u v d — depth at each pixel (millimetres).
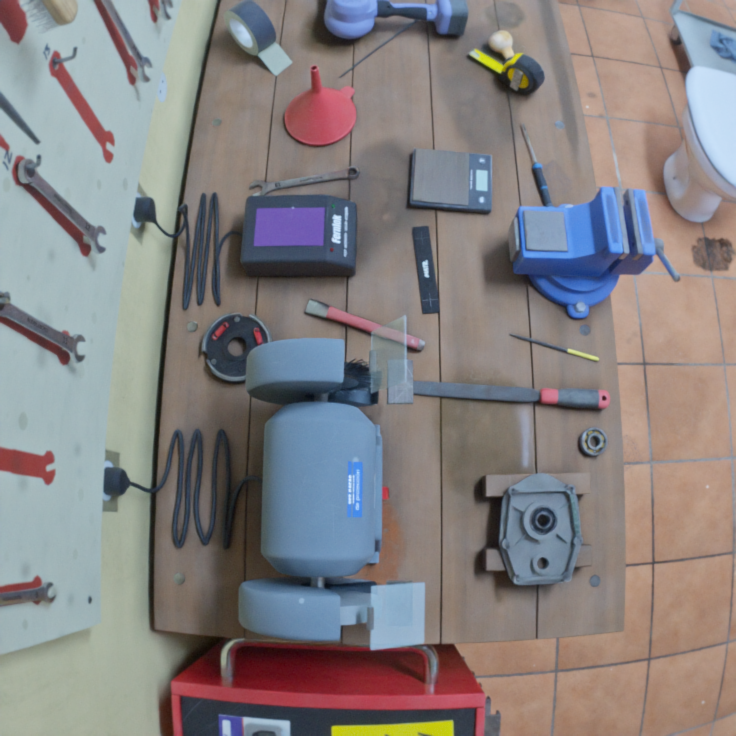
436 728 743
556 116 985
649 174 1961
